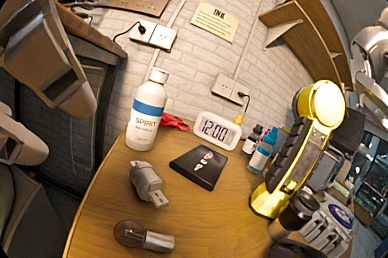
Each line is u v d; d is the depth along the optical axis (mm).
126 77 426
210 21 416
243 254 77
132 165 130
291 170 122
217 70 508
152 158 187
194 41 441
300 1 326
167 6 356
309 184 264
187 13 387
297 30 364
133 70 425
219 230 104
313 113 110
